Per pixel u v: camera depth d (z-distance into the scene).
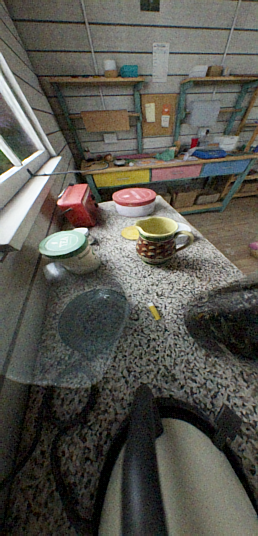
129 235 0.507
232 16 1.035
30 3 0.846
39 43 0.962
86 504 0.154
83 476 0.166
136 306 0.316
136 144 1.616
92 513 0.150
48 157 0.822
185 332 0.274
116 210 0.660
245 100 1.484
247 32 1.111
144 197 0.564
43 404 0.201
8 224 0.291
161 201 0.714
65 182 0.877
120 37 1.009
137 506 0.066
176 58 1.145
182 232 0.288
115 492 0.123
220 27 1.064
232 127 1.682
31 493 0.160
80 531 0.140
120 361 0.245
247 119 1.645
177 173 1.410
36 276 0.330
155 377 0.228
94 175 1.274
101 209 0.673
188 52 1.132
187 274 0.374
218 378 0.224
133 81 1.100
